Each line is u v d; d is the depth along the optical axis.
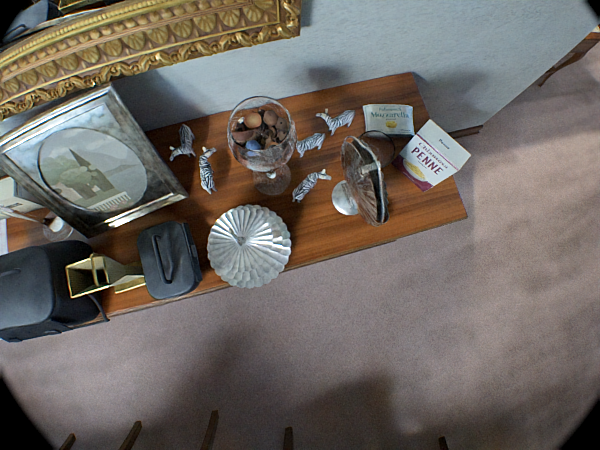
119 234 0.778
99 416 1.313
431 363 1.440
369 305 1.488
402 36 0.750
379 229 0.811
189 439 1.318
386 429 1.367
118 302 0.742
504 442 1.361
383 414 1.382
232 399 1.369
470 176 1.655
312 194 0.823
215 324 1.439
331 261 1.525
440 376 1.428
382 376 1.420
